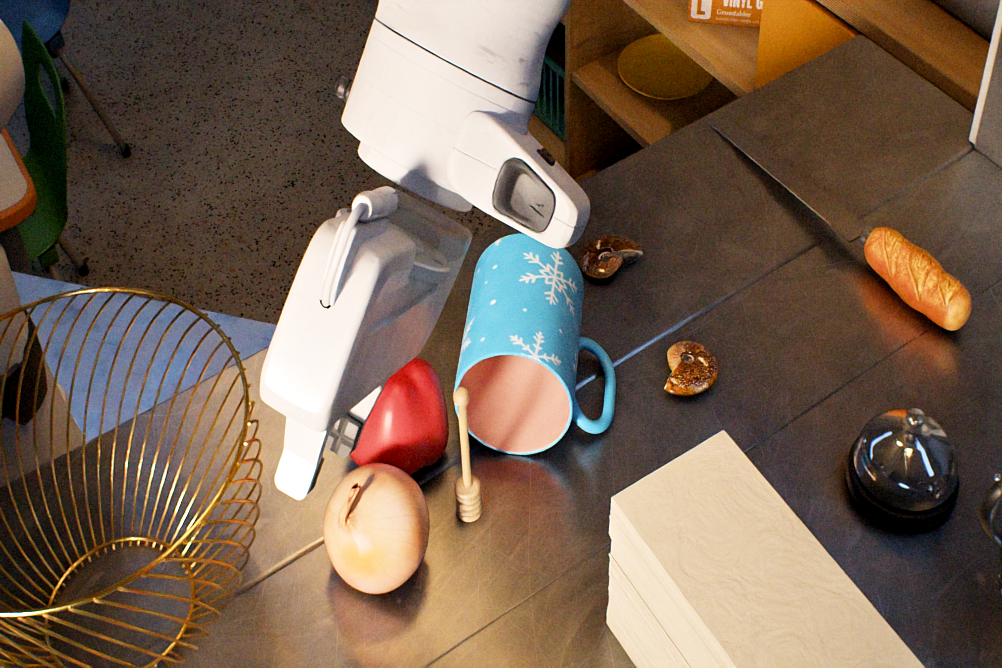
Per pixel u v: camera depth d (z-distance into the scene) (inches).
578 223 23.57
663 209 47.43
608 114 93.86
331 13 126.45
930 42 64.92
